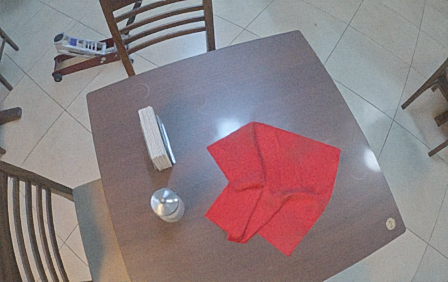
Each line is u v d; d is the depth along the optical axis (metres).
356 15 2.037
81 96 1.747
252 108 0.853
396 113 1.699
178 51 1.864
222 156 0.798
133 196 0.758
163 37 1.153
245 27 1.945
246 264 0.693
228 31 1.929
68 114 1.700
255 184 0.766
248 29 1.937
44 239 0.798
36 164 1.575
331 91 0.878
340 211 0.739
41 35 1.989
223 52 0.931
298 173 0.779
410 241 1.388
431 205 1.461
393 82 1.792
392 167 1.560
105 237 0.990
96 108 0.858
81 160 1.586
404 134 1.642
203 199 0.756
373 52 1.889
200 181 0.774
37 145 1.622
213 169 0.786
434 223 1.417
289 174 0.778
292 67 0.910
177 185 0.770
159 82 0.889
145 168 0.787
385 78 1.802
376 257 1.368
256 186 0.764
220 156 0.798
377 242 0.701
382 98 1.739
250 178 0.756
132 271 0.684
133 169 0.786
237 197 0.750
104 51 1.779
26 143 1.628
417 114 1.699
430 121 1.680
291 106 0.856
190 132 0.826
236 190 0.759
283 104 0.858
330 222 0.728
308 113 0.848
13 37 2.013
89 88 1.769
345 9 2.058
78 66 1.762
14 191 0.729
